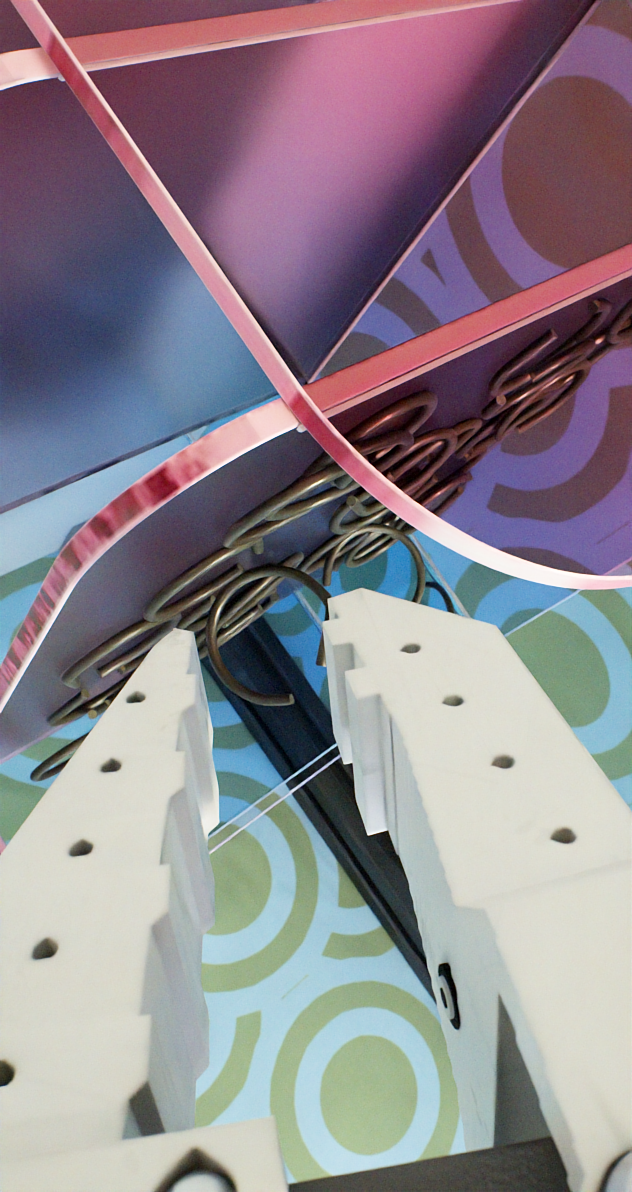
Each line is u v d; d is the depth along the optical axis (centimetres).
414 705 9.6
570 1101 5.4
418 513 12.8
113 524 12.3
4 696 16.9
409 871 10.2
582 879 6.8
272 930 52.1
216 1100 47.9
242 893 51.9
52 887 7.9
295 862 54.0
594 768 8.7
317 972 52.6
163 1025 7.7
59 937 7.5
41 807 8.7
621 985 5.9
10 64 12.3
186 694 10.0
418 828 8.9
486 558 13.3
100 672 19.6
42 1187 5.4
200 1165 5.6
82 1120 6.3
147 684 10.2
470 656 10.3
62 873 8.1
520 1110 7.3
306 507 16.7
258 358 12.6
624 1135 5.2
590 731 42.9
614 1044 5.6
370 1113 51.6
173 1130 7.2
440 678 9.9
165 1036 7.8
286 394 12.6
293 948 52.3
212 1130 5.6
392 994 54.4
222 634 24.1
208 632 18.8
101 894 7.9
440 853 8.0
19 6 12.5
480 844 8.0
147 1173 5.4
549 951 6.1
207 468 12.2
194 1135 5.6
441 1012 9.3
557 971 6.0
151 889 7.9
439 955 8.9
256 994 50.5
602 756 43.1
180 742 9.5
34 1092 6.5
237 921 51.3
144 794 8.8
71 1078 6.6
